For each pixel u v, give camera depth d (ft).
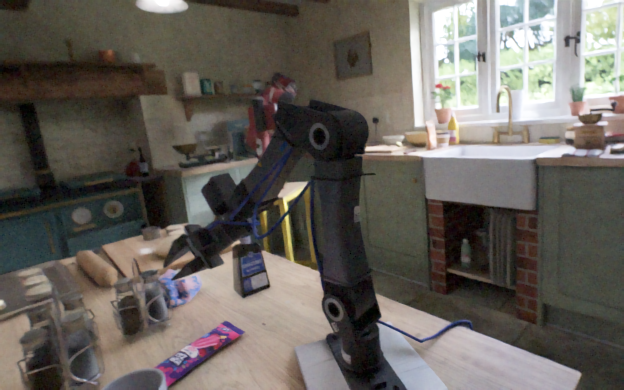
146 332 2.548
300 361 2.012
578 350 5.531
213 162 9.243
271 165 1.934
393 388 1.707
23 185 8.040
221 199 2.365
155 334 2.511
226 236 2.345
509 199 5.985
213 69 10.757
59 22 8.199
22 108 8.582
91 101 9.680
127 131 10.456
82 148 9.739
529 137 7.216
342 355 1.893
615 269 5.192
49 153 9.263
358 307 1.781
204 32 10.495
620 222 5.042
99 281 3.365
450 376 1.852
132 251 4.139
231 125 10.527
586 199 5.286
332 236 1.753
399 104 9.548
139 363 2.210
